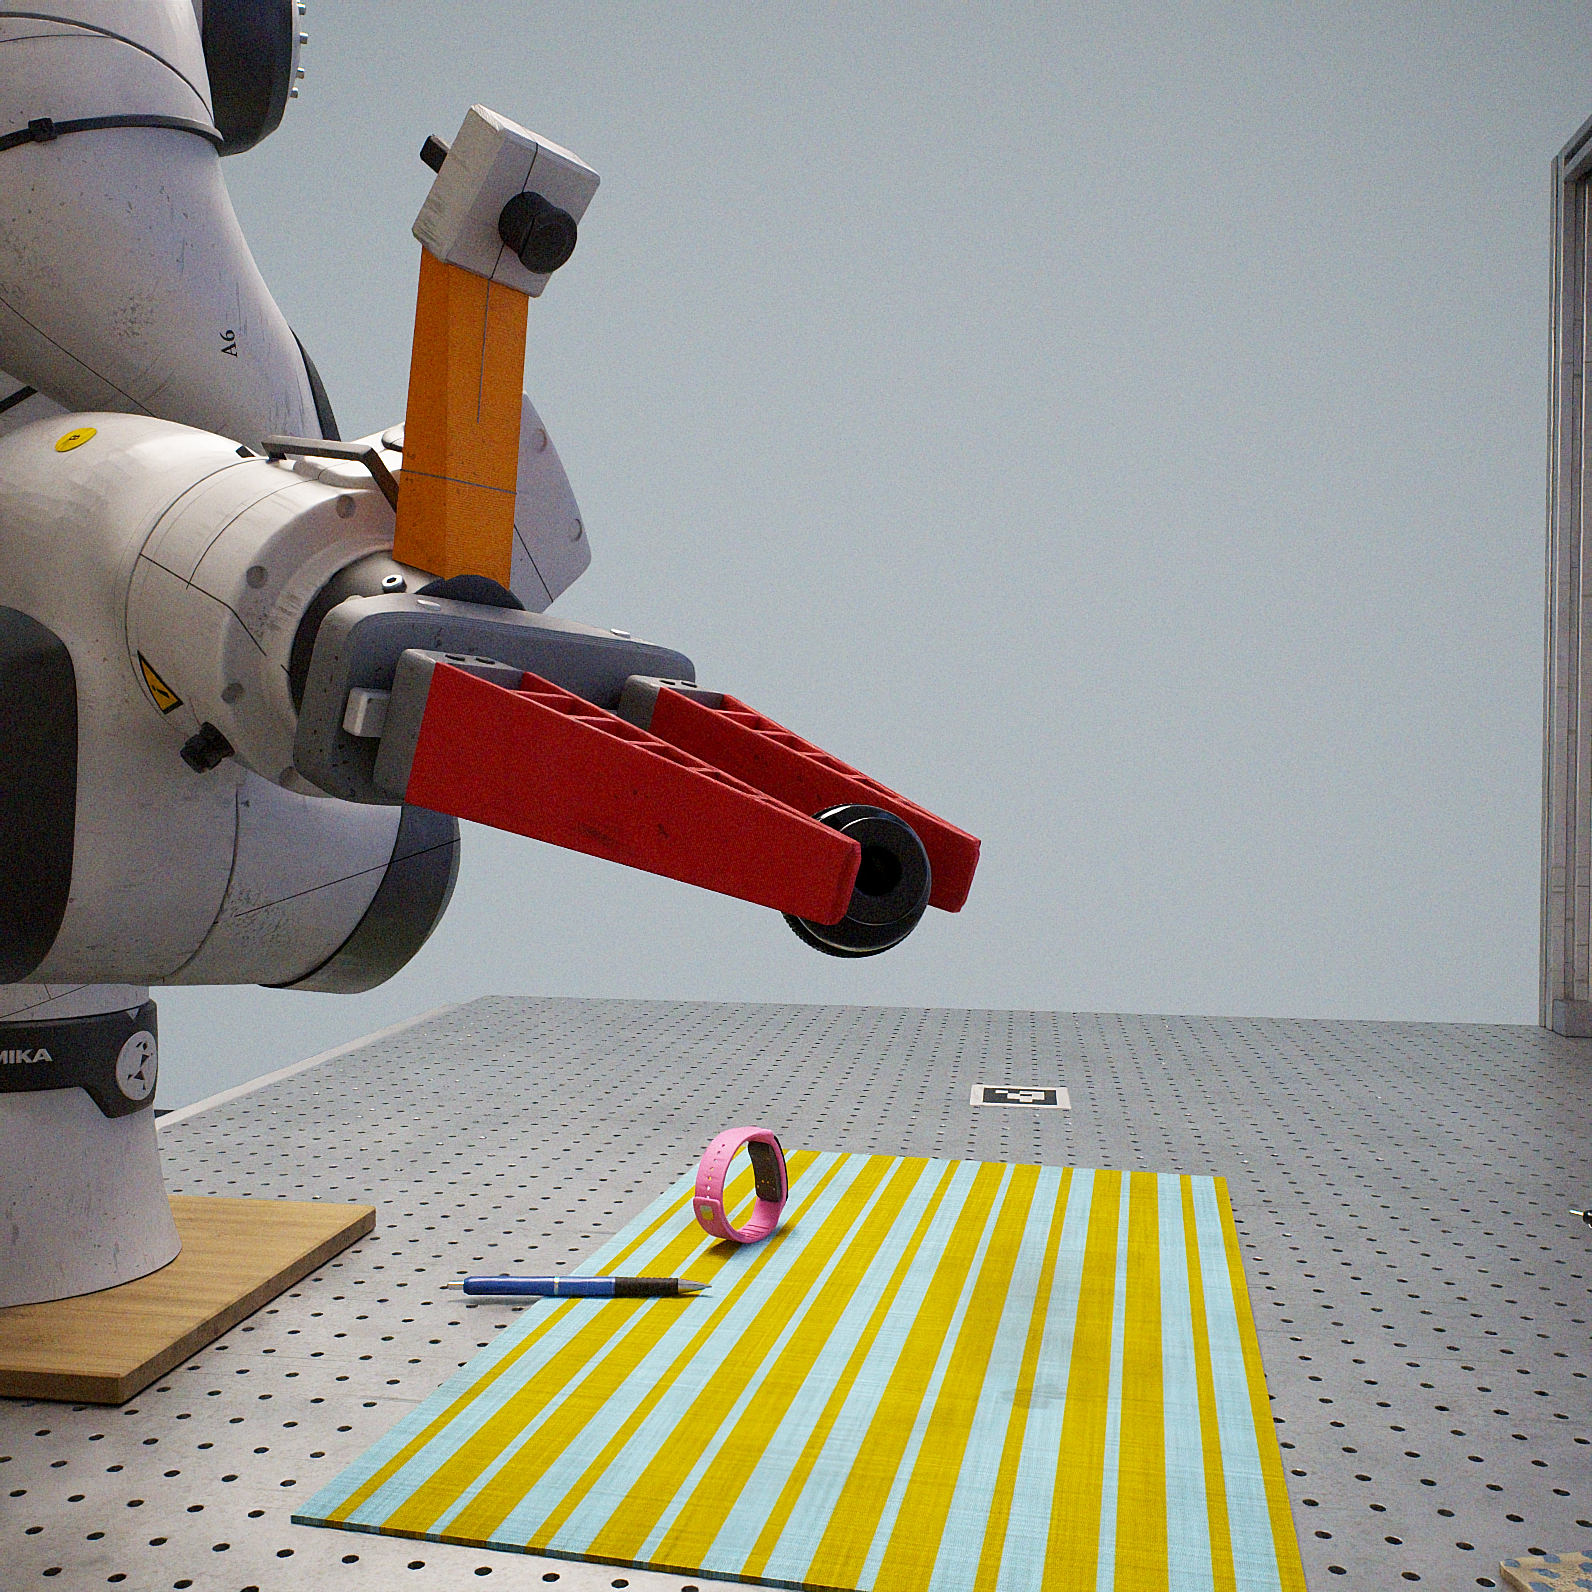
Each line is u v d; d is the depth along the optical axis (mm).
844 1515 570
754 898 300
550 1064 1467
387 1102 1294
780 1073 1428
